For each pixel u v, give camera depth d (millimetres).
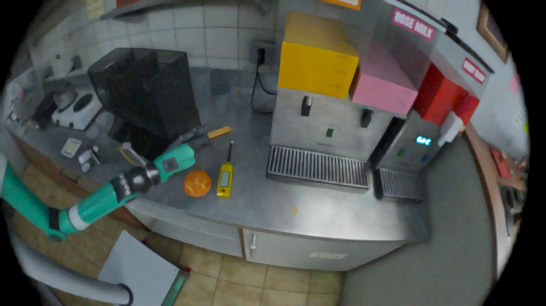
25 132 748
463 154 437
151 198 599
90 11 630
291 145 705
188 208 591
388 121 546
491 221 238
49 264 304
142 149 719
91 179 627
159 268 952
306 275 1246
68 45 792
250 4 664
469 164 400
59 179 1106
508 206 860
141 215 1133
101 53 875
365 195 644
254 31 756
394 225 571
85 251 1127
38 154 853
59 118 739
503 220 213
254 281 1213
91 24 704
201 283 1173
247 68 901
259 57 730
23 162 1406
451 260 370
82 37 764
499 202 252
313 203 623
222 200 616
